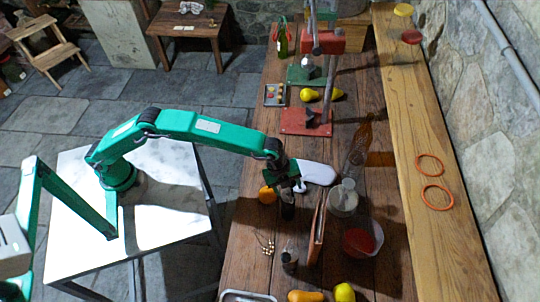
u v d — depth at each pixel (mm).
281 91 1481
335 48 1033
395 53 1148
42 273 1888
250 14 2995
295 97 1515
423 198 773
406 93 1014
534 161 576
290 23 1929
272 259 1040
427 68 1107
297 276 999
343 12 1545
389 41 1196
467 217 742
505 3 701
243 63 3081
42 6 3075
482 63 774
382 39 1206
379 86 1535
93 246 1080
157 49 2855
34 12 2990
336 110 1448
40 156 2459
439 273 667
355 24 1570
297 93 1532
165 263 1891
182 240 1098
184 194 1192
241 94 2802
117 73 3075
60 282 1041
